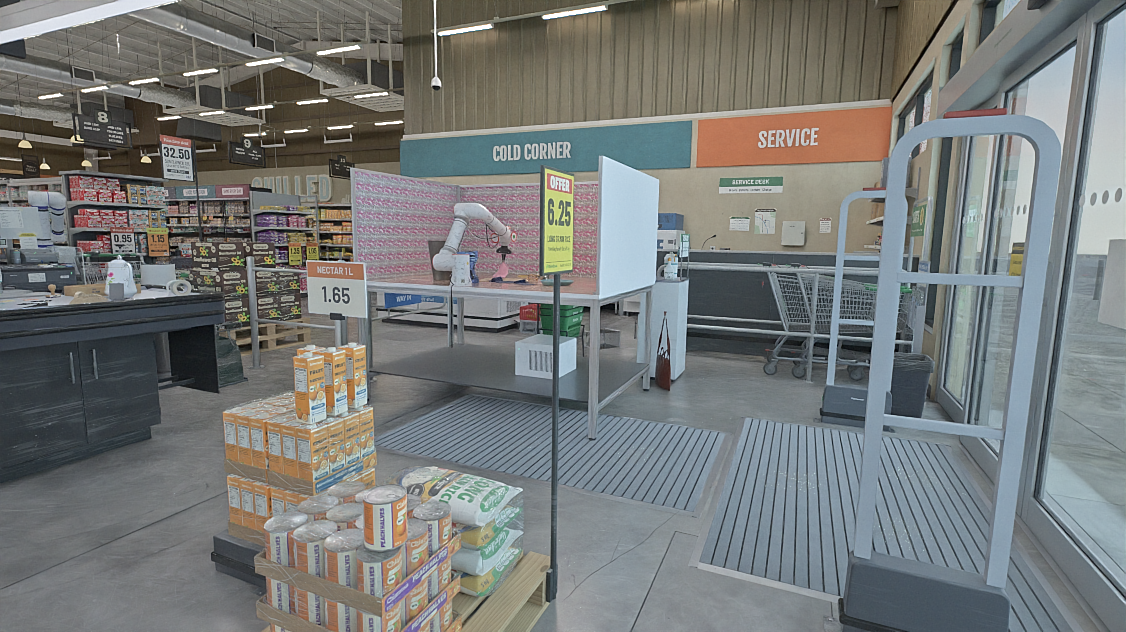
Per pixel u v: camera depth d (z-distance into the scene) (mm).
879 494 2682
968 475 2926
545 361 3890
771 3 8084
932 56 5191
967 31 4032
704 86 8617
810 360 4826
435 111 10643
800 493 2679
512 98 9958
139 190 7926
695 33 8580
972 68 3272
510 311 7280
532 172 9869
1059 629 1756
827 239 8117
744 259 5757
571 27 9338
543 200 1558
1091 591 1858
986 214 3213
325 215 13112
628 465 2977
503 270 4378
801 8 7962
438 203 4770
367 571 1215
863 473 1652
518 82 9875
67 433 2841
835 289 3646
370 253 4064
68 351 2822
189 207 10836
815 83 8000
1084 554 1942
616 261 3438
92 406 2935
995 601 1529
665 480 2806
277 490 1861
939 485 2793
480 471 2881
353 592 1233
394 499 1259
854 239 7976
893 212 1544
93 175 7455
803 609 1840
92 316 2700
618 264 3479
